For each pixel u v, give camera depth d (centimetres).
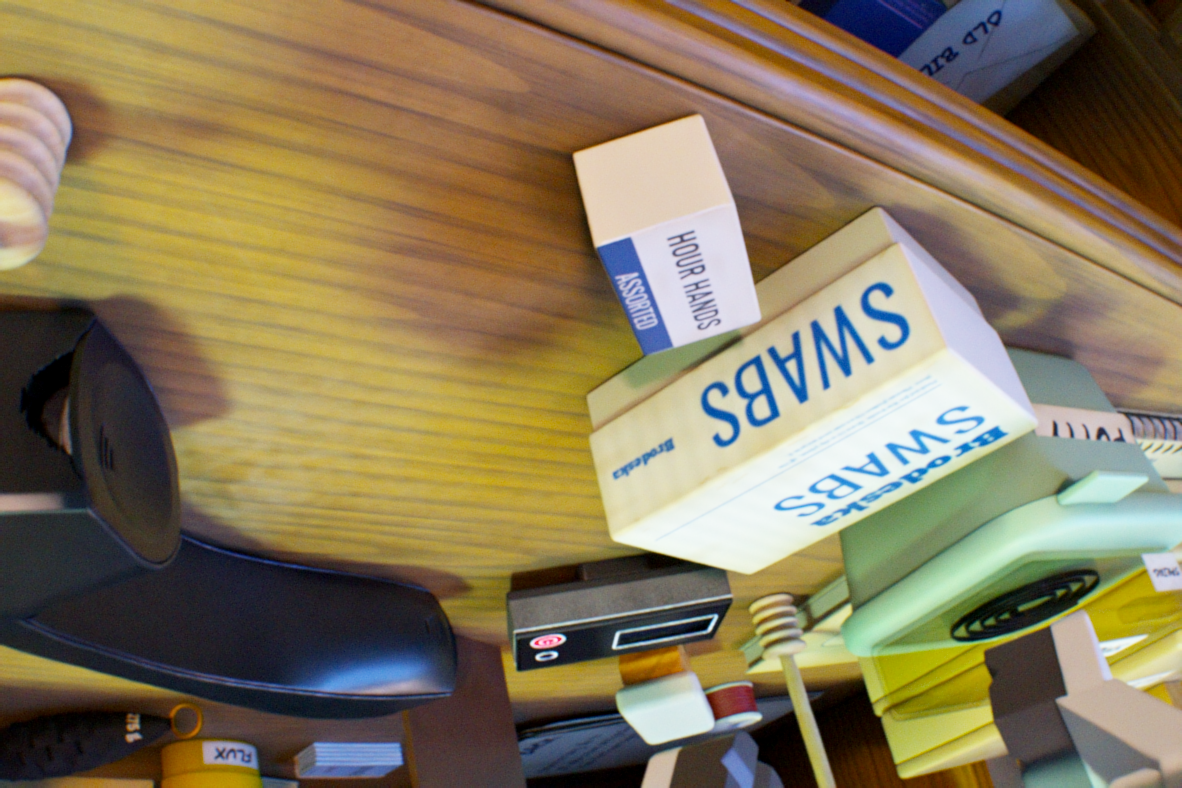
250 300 19.0
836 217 21.4
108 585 17.5
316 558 29.6
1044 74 62.1
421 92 15.8
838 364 20.5
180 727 42.0
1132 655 36.2
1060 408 26.4
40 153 12.7
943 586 24.8
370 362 21.8
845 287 21.0
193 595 24.8
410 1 14.2
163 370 20.0
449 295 20.5
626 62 16.4
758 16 18.5
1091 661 11.0
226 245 17.5
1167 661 36.5
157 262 17.3
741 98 17.8
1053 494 23.8
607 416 24.4
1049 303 26.9
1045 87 62.5
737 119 18.2
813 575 42.2
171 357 19.7
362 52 14.7
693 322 19.2
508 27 15.1
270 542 28.0
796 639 41.9
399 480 26.6
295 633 27.3
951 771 60.9
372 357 21.6
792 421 20.8
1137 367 32.3
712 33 16.8
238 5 13.3
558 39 15.6
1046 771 11.2
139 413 19.3
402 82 15.5
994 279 25.2
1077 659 11.1
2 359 15.8
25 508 14.7
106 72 13.4
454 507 28.8
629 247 16.8
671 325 19.1
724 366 22.4
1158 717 9.5
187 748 43.7
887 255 20.6
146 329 18.8
